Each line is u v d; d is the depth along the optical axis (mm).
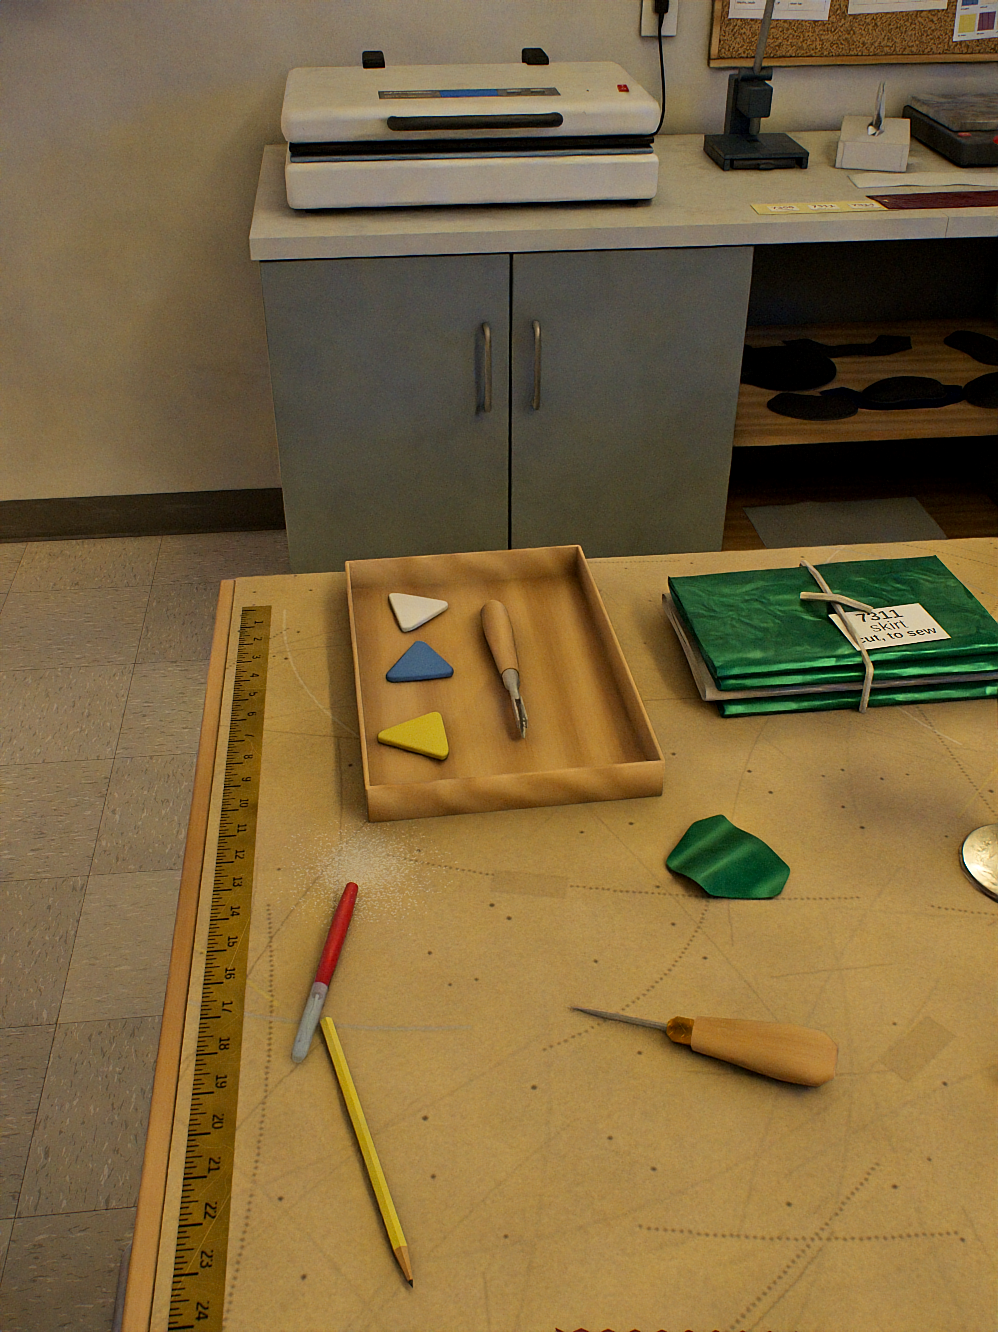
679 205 2245
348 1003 745
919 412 2513
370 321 2194
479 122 2068
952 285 2901
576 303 2214
